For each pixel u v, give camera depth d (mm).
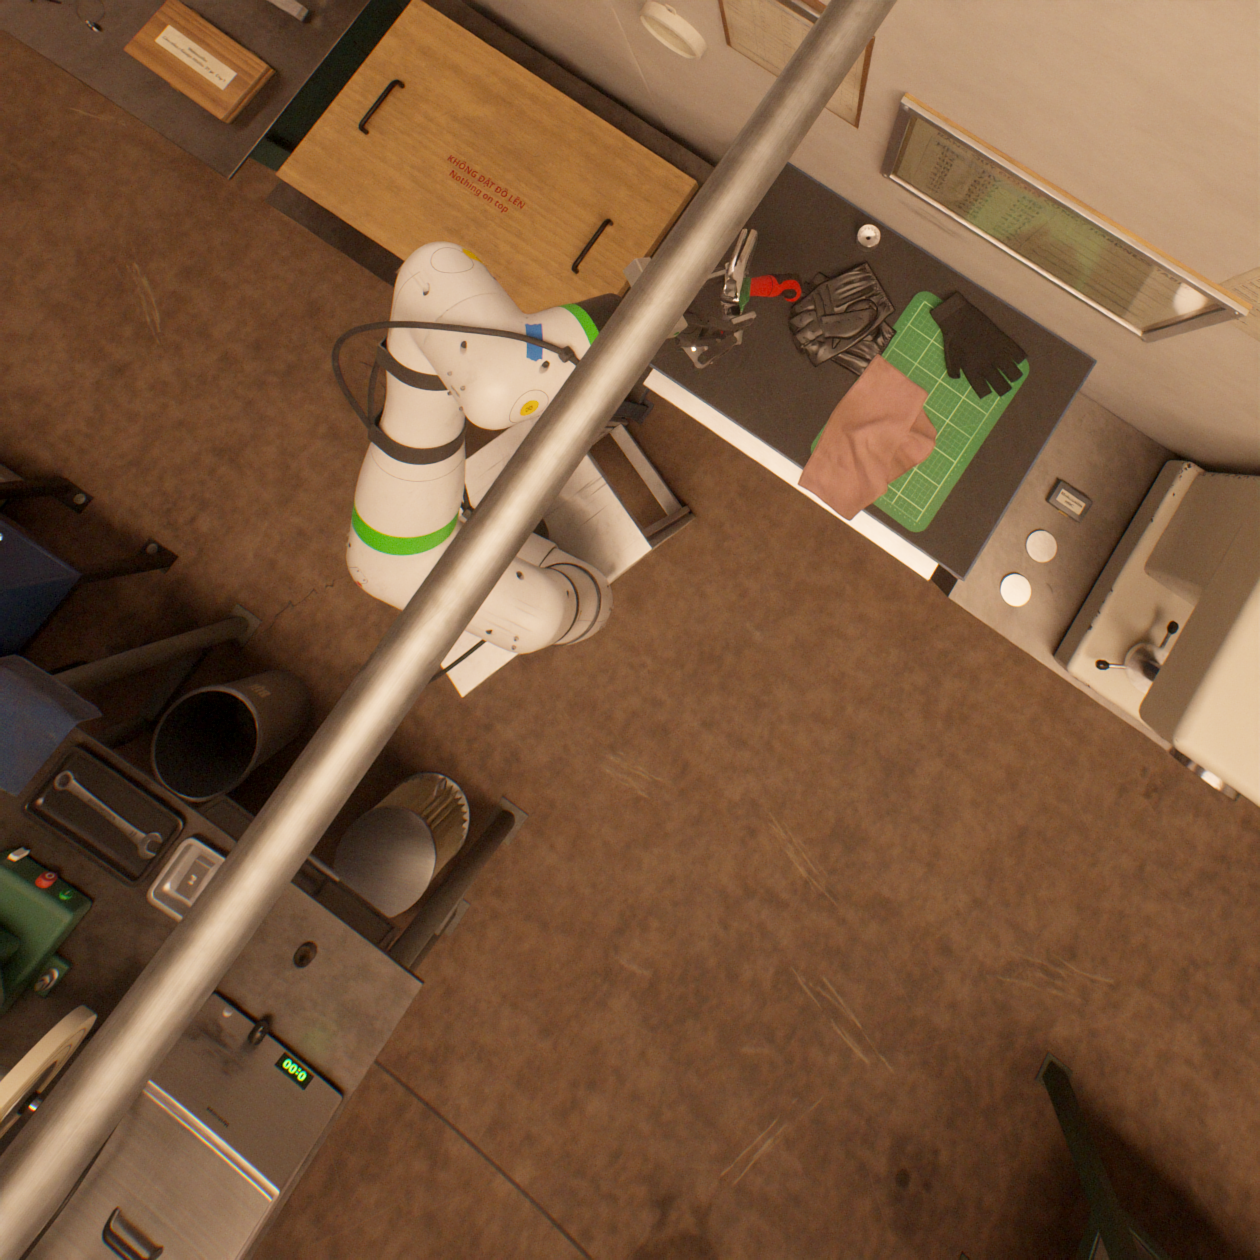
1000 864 2642
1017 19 932
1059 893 2632
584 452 472
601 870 2638
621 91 2298
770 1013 2585
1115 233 1216
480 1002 2589
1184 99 885
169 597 2748
